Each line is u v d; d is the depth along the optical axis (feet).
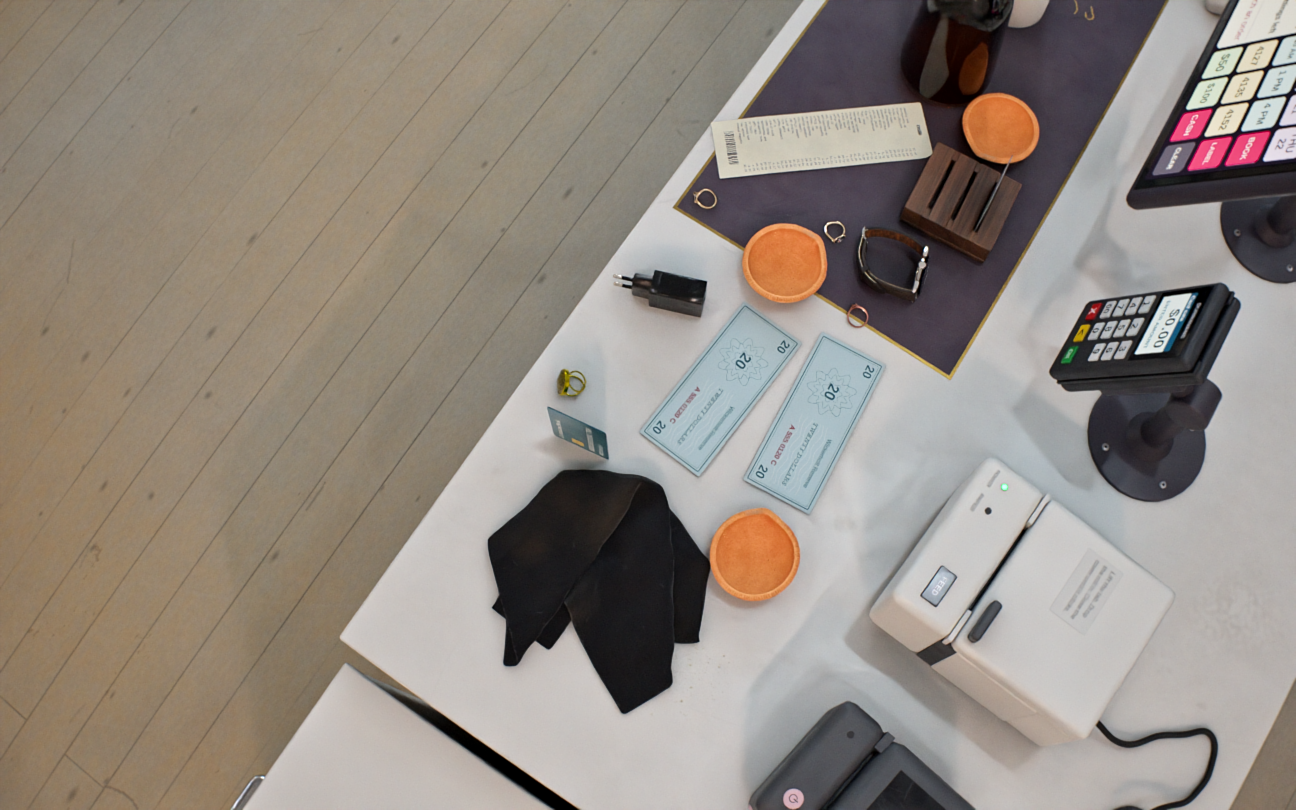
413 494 6.320
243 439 6.404
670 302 3.883
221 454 6.382
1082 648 3.232
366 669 6.071
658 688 3.617
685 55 7.026
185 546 6.244
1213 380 3.889
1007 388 3.885
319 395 6.470
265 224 6.749
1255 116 3.335
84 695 6.021
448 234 6.720
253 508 6.301
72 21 7.164
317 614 6.148
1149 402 3.848
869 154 4.110
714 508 3.784
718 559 3.686
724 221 4.047
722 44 7.046
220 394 6.474
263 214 6.766
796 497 3.786
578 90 6.964
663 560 3.661
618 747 3.585
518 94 6.960
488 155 6.852
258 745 5.960
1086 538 3.317
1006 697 3.331
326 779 3.651
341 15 7.128
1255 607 3.677
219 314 6.602
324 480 6.342
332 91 6.981
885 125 4.141
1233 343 3.925
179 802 5.874
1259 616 3.668
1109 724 3.585
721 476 3.811
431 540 3.760
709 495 3.795
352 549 6.241
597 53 7.032
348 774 3.656
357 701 3.719
